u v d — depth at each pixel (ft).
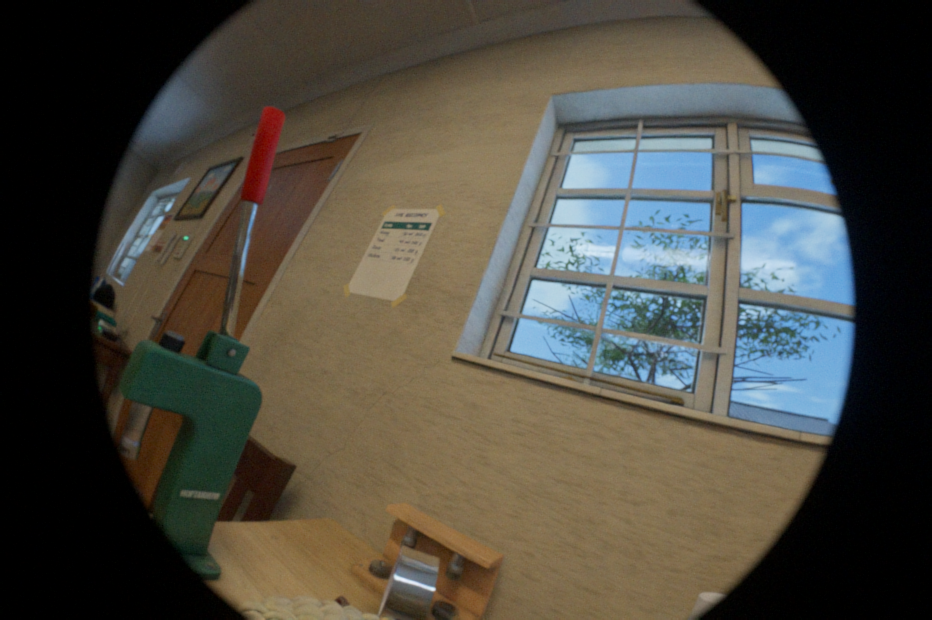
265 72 6.067
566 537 1.584
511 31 4.006
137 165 11.201
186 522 1.004
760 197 2.249
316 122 5.437
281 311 3.379
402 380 2.396
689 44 2.743
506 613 1.520
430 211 3.082
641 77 2.780
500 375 2.111
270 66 5.882
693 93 2.601
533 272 2.822
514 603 1.529
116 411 4.386
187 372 1.000
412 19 4.355
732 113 2.597
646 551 1.418
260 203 1.170
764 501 1.294
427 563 1.274
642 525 1.476
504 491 1.803
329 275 3.296
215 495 1.109
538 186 3.173
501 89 3.548
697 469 1.483
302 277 3.482
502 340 2.661
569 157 3.286
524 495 1.753
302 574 1.355
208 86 6.831
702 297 2.219
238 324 3.661
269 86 6.433
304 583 1.293
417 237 2.997
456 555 1.527
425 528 1.621
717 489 1.409
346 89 5.598
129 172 10.955
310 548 1.619
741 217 2.297
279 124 1.163
